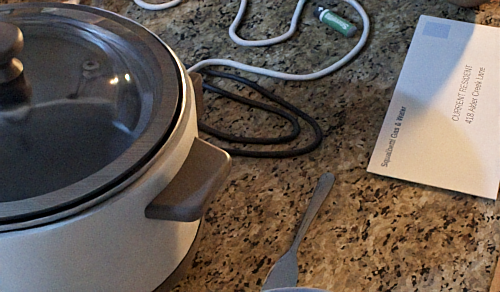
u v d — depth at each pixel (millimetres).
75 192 479
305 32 842
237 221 666
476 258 636
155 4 881
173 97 536
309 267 633
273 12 867
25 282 499
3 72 515
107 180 486
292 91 777
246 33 842
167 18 863
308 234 656
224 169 531
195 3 881
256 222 665
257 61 810
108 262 516
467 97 765
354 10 867
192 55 818
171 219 512
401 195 683
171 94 538
